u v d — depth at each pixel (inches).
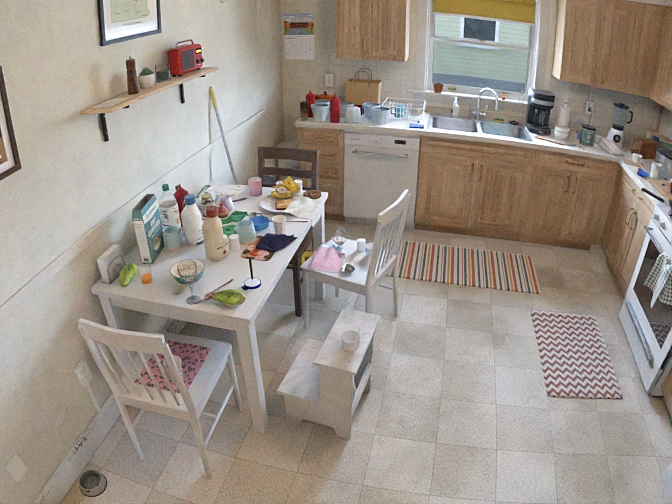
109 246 81.84
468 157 137.40
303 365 88.51
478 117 148.99
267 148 116.55
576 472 73.35
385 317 116.84
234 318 70.30
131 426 74.11
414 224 159.12
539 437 81.91
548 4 125.68
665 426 79.23
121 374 88.52
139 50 80.40
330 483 75.76
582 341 105.56
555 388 92.77
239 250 87.41
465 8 134.47
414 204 148.99
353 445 83.16
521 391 93.20
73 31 61.50
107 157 77.63
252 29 129.89
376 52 137.15
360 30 134.84
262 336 110.61
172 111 96.75
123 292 75.23
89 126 71.15
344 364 75.06
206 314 71.40
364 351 77.74
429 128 137.34
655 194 98.52
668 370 81.70
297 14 148.37
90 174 73.68
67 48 61.27
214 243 81.91
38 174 61.06
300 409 84.69
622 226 120.61
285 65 159.21
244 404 91.89
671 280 79.41
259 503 71.77
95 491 69.13
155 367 75.82
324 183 153.44
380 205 152.05
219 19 109.10
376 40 135.18
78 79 65.75
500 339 108.37
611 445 77.46
